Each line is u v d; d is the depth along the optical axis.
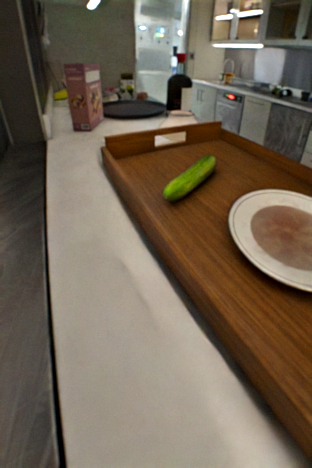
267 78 2.523
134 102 1.142
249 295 0.224
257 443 0.125
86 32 1.418
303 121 1.665
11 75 0.496
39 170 0.449
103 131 0.713
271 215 0.345
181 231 0.310
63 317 0.193
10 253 0.251
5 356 0.155
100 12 1.407
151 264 0.266
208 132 0.642
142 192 0.390
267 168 0.520
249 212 0.346
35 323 0.184
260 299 0.220
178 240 0.293
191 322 0.204
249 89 2.249
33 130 0.583
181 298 0.228
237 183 0.445
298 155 1.772
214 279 0.241
